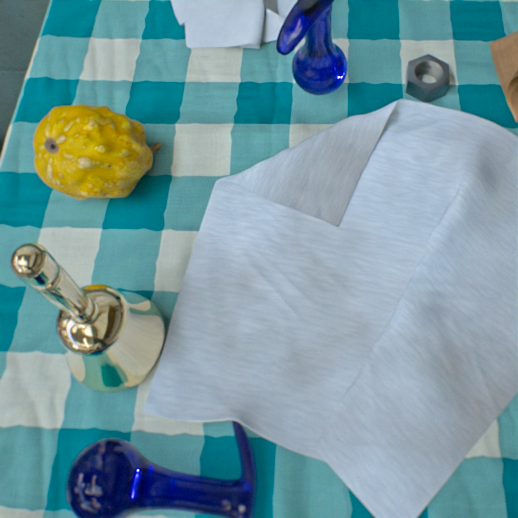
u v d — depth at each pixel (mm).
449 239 401
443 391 356
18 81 1100
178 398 363
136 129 407
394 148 437
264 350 376
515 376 364
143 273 405
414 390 355
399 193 426
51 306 396
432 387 356
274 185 427
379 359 363
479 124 444
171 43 502
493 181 425
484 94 467
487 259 401
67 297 286
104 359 333
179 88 479
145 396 367
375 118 438
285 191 428
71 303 293
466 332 377
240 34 486
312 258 405
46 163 385
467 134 439
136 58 495
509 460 344
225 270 403
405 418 350
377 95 469
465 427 351
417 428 348
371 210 421
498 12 507
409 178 431
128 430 358
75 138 377
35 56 498
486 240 407
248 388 365
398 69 481
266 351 376
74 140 377
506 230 410
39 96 477
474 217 410
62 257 412
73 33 510
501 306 385
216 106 469
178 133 451
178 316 387
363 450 345
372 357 364
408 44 493
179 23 507
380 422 350
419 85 453
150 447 353
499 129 441
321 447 343
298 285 396
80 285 402
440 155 437
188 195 432
